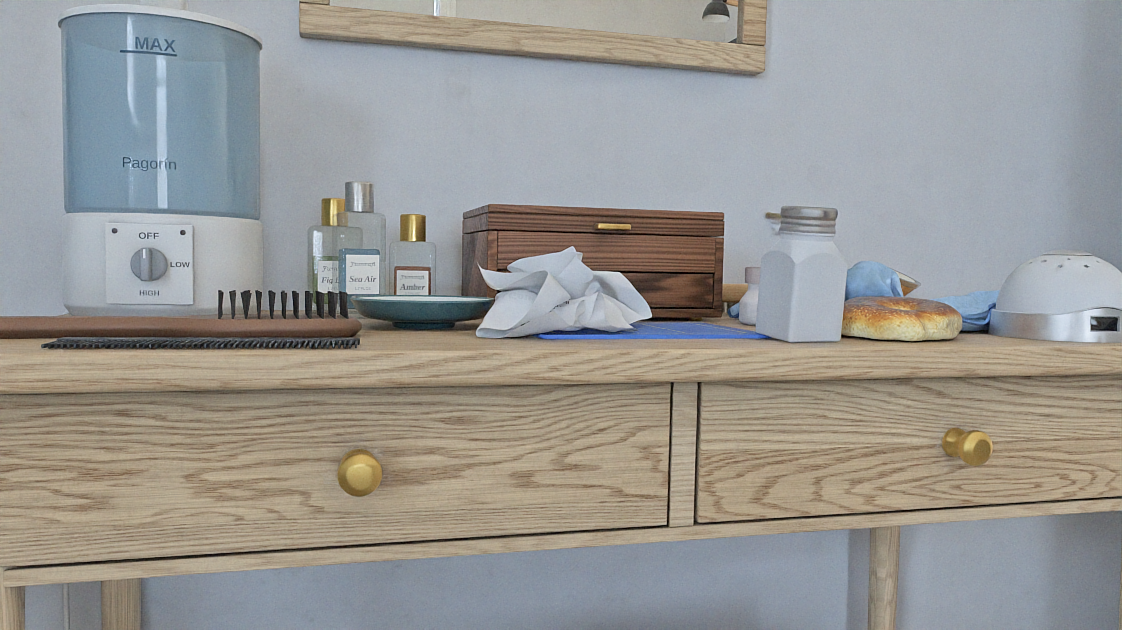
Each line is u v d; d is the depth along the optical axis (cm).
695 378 56.6
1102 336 68.2
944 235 113.4
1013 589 120.2
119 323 55.9
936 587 116.8
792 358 58.3
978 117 113.5
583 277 64.3
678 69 102.3
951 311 67.0
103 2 86.1
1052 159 117.0
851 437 63.1
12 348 48.6
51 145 85.8
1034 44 115.0
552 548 57.9
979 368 62.3
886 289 80.8
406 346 54.2
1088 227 119.3
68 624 83.0
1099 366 65.0
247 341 52.7
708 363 56.7
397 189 94.8
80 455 49.9
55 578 50.2
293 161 91.8
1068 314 68.8
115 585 83.0
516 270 69.7
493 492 56.4
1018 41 114.3
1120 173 120.1
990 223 115.1
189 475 51.5
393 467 54.6
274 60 90.6
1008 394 66.5
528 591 101.8
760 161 105.8
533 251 79.8
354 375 50.9
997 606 119.6
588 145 100.1
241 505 52.4
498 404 56.1
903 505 64.7
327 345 51.4
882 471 64.0
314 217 92.7
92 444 50.0
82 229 68.3
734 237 105.6
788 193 107.1
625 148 101.3
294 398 52.8
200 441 51.5
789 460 61.9
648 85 101.5
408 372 51.7
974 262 114.9
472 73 96.1
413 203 95.3
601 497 58.4
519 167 98.1
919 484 64.9
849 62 108.1
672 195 103.2
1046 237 117.6
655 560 105.8
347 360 50.7
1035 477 67.7
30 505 49.4
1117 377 69.1
